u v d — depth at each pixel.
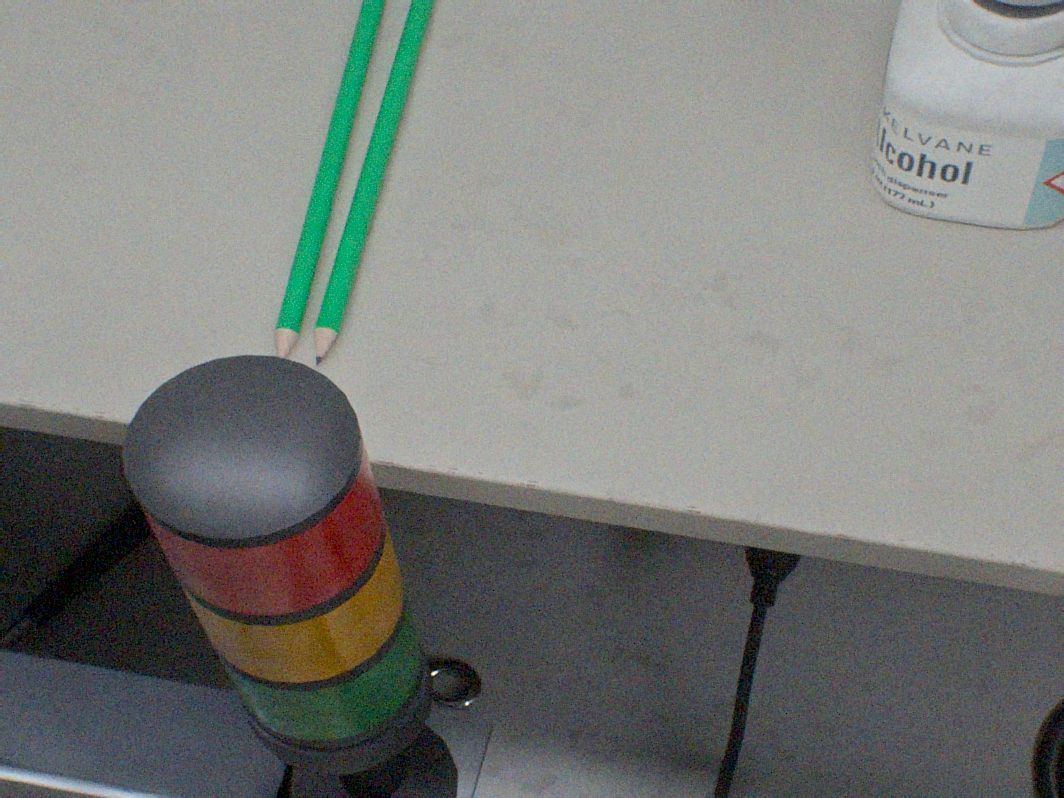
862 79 0.703
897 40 0.630
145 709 0.792
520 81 0.708
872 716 1.064
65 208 0.686
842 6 0.721
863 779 1.046
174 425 0.519
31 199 0.688
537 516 1.133
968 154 0.634
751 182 0.682
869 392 0.637
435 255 0.670
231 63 0.717
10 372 0.652
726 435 0.631
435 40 0.719
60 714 0.792
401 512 1.137
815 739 1.058
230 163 0.693
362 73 0.704
